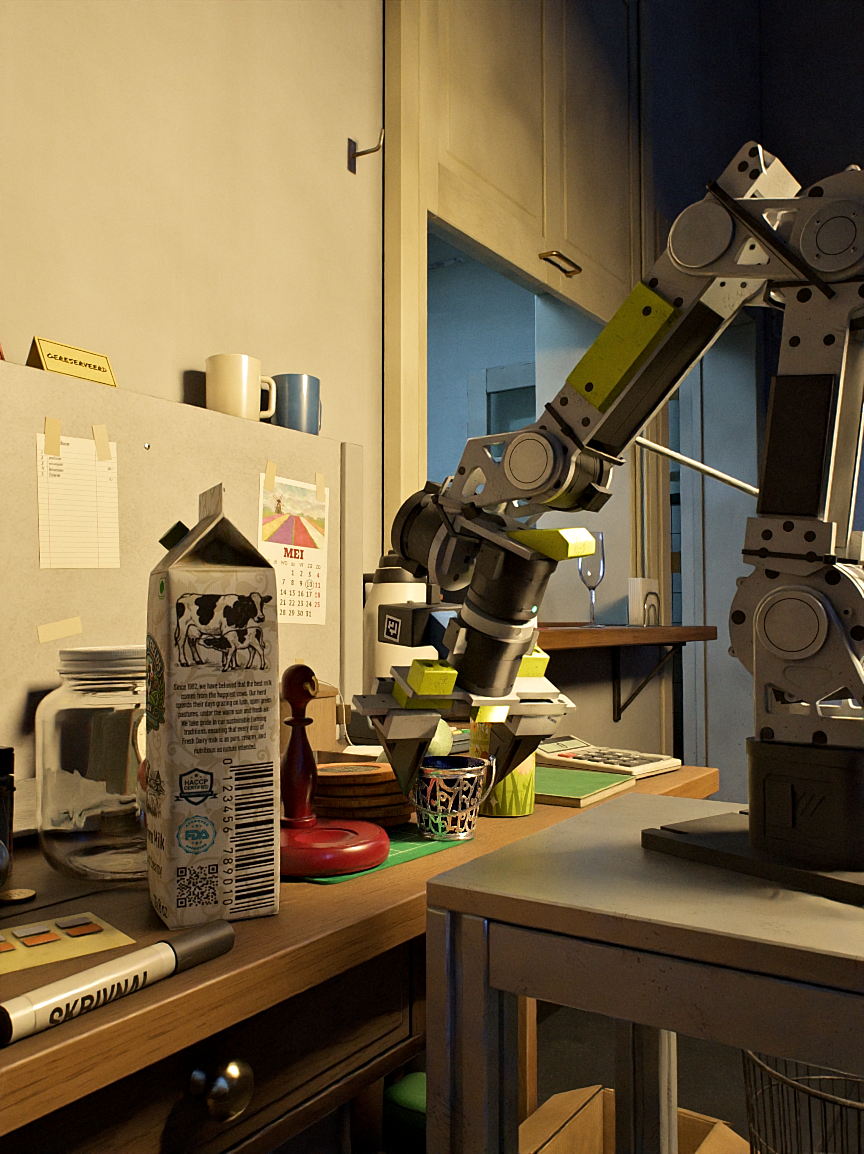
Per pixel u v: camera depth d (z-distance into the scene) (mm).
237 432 1290
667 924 464
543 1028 2160
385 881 651
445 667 717
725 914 476
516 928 511
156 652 564
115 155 1281
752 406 3825
